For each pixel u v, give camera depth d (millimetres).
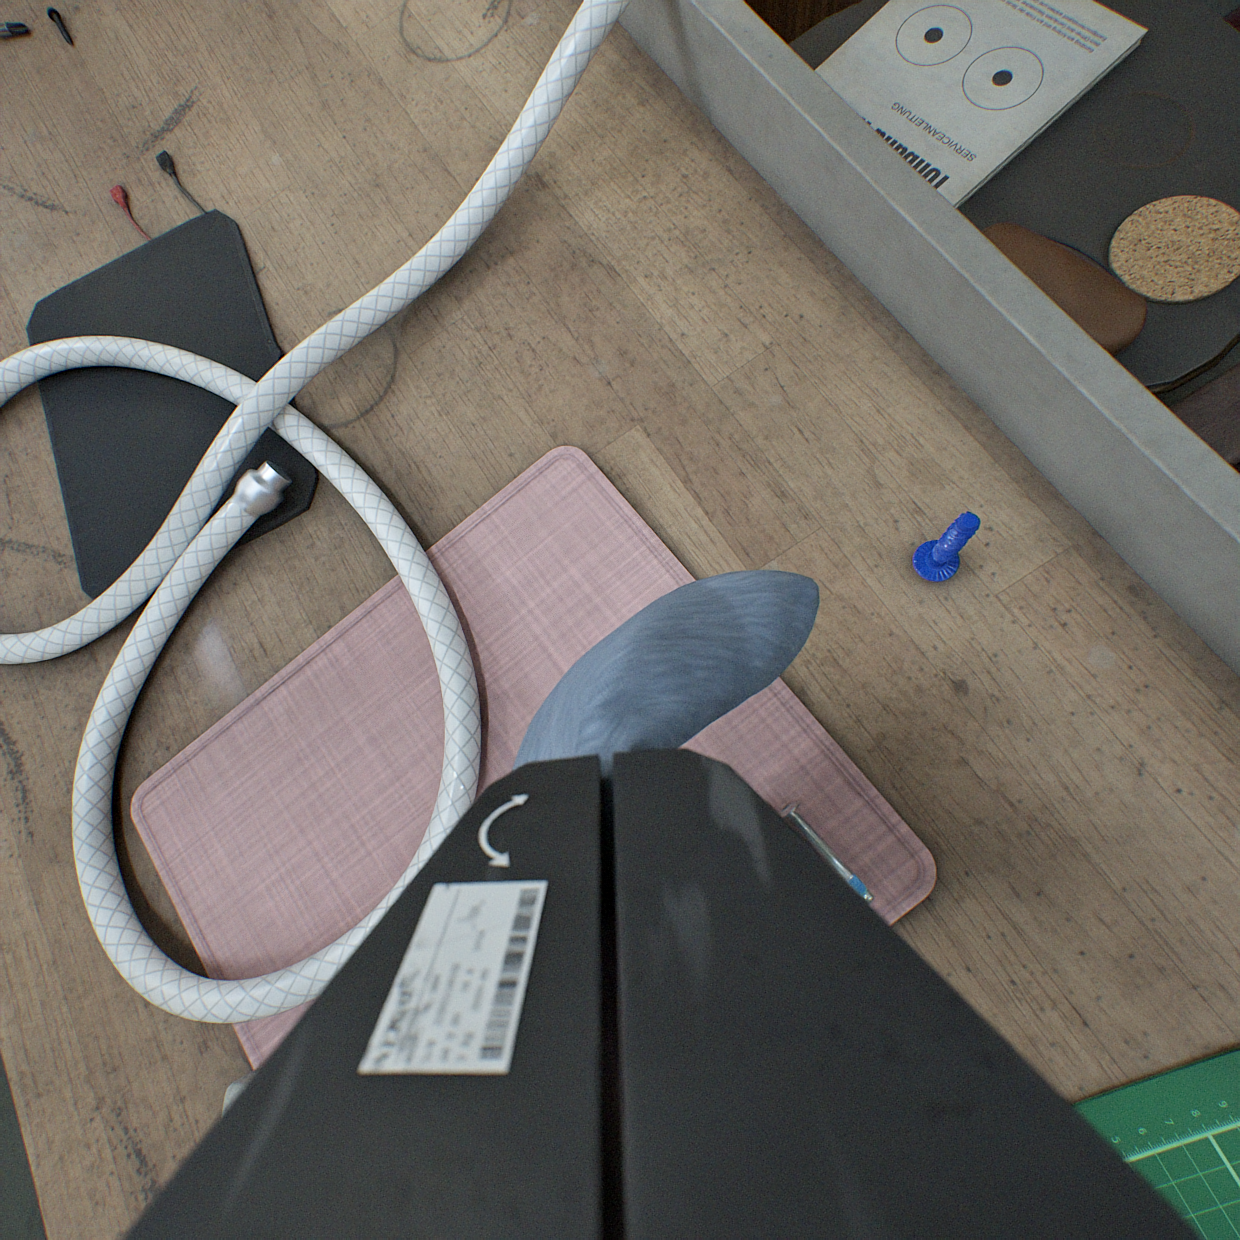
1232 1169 270
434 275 418
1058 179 662
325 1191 51
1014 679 322
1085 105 672
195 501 396
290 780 378
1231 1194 269
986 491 342
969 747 319
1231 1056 277
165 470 439
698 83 404
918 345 364
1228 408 558
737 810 84
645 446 382
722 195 406
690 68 402
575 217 423
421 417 414
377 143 466
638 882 75
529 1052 58
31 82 544
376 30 487
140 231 488
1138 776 304
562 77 381
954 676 327
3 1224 1187
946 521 342
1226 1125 273
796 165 366
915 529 345
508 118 449
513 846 83
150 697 411
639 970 65
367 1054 60
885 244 339
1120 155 655
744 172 406
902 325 367
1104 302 591
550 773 96
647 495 376
